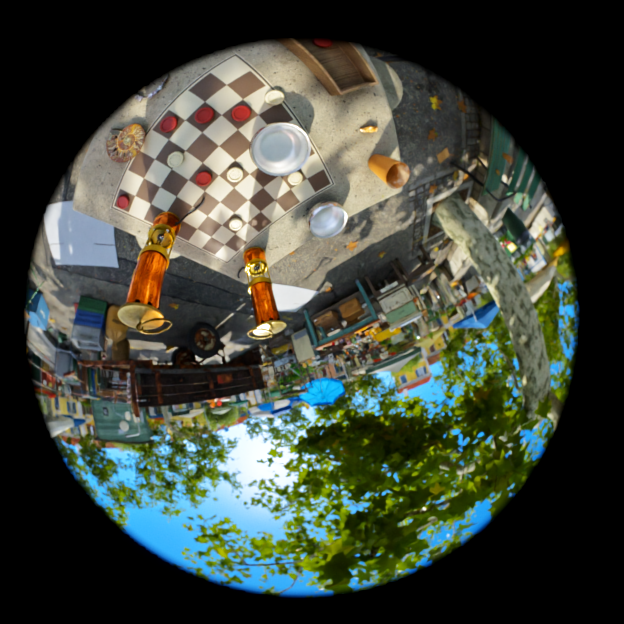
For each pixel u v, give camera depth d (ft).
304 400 15.714
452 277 9.011
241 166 0.755
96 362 2.730
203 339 6.805
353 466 3.572
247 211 1.130
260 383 7.862
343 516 1.880
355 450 4.678
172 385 4.255
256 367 8.281
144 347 7.033
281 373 14.281
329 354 9.372
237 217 1.147
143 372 3.553
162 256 0.718
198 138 0.436
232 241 1.361
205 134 0.433
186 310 5.769
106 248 1.776
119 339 3.424
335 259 6.035
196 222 1.017
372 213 4.170
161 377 4.025
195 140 0.439
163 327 6.127
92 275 1.907
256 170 0.823
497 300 2.932
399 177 0.857
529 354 1.447
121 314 0.468
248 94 0.265
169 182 0.607
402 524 5.614
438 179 2.782
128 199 0.484
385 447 4.446
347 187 1.135
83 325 1.895
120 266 2.498
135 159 0.288
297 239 1.621
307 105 0.415
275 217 1.281
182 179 0.644
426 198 3.629
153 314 0.592
